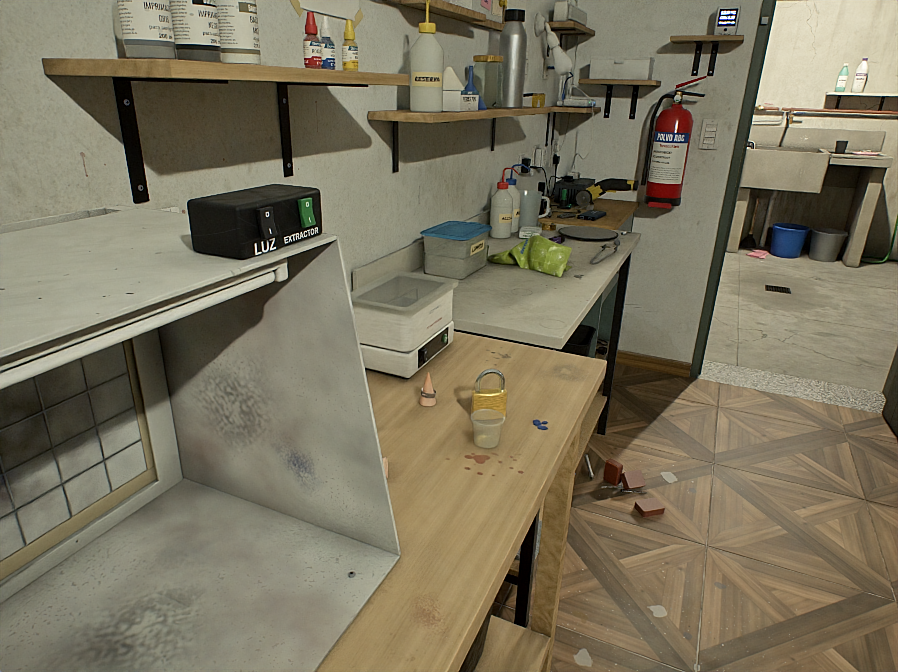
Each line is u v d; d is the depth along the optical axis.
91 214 0.591
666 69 2.496
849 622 1.555
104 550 0.614
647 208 2.710
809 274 4.614
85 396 0.597
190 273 0.405
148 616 0.540
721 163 2.528
